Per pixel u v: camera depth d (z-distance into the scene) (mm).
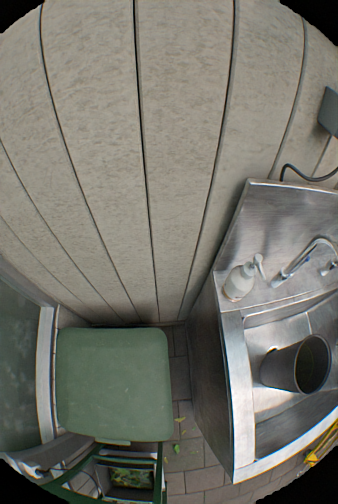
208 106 201
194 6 84
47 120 188
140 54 142
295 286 480
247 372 368
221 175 297
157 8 89
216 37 121
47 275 553
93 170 270
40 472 130
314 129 202
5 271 450
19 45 75
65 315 837
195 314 805
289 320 701
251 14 76
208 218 387
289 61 122
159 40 128
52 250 437
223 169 287
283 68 135
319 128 197
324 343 399
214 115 212
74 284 618
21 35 60
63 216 345
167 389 531
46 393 533
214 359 500
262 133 228
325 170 270
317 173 280
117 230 397
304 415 337
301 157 255
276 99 178
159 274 589
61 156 240
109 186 300
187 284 685
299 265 406
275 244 427
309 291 467
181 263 540
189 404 965
